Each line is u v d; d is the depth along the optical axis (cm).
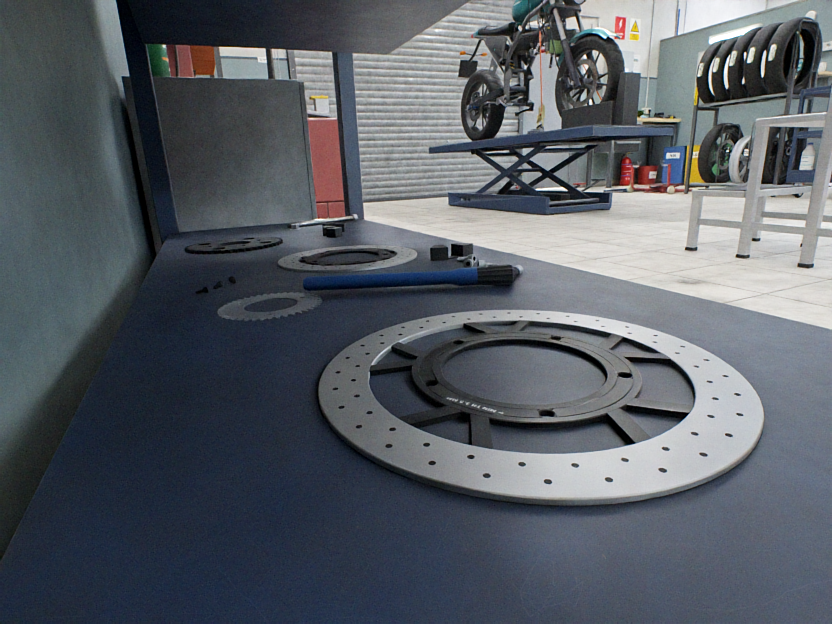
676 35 654.0
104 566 17.4
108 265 81.0
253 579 16.7
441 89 559.4
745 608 14.6
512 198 358.7
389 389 30.9
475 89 432.8
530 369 33.0
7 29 49.0
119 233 96.5
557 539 17.9
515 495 19.8
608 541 17.6
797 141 379.1
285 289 59.5
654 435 24.3
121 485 22.2
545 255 183.7
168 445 25.4
